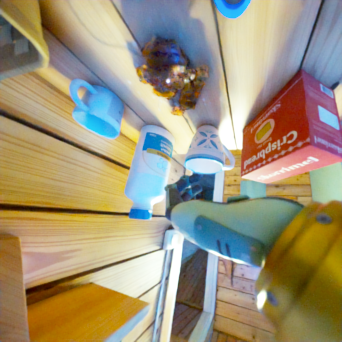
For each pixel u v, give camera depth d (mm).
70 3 128
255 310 1232
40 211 211
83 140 261
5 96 177
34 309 190
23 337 121
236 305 1283
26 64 119
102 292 242
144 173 265
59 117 228
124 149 347
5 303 128
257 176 245
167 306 527
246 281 1295
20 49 123
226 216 64
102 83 208
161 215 515
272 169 207
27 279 198
